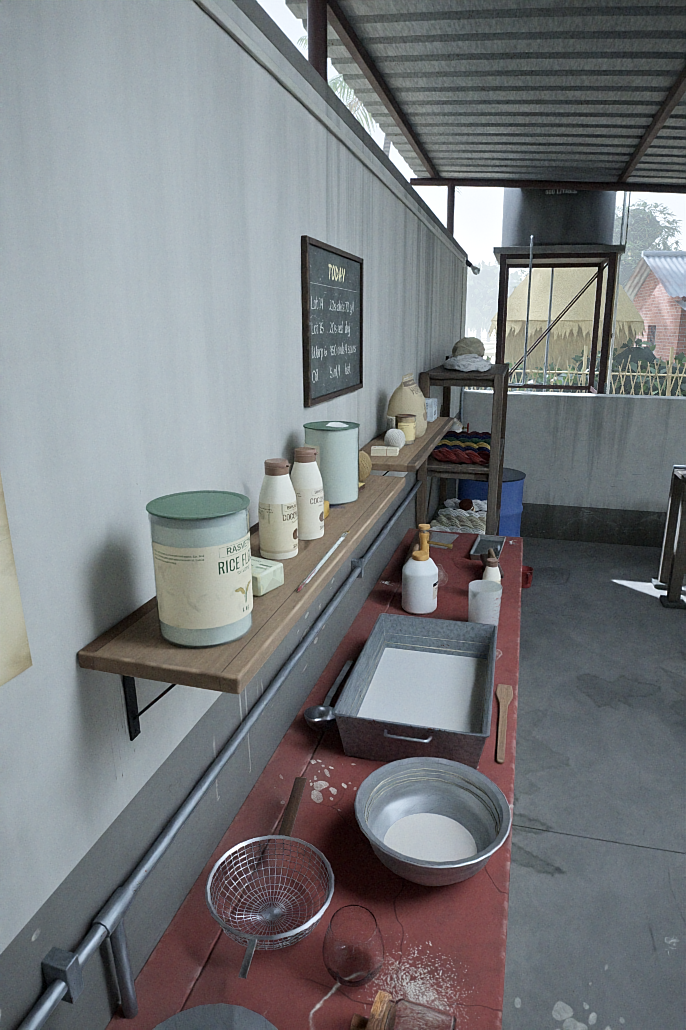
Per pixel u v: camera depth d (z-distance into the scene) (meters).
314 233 1.511
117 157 0.779
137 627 0.836
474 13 2.294
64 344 0.717
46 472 0.705
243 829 1.252
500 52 2.587
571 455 5.117
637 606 4.028
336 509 1.380
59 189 0.687
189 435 1.010
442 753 1.397
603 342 5.064
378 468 1.860
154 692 0.959
